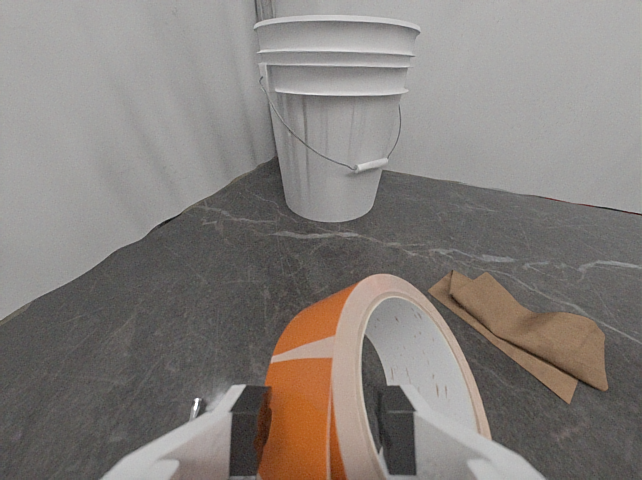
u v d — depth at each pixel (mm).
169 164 481
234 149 657
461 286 346
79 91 321
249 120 686
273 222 506
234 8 523
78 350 276
